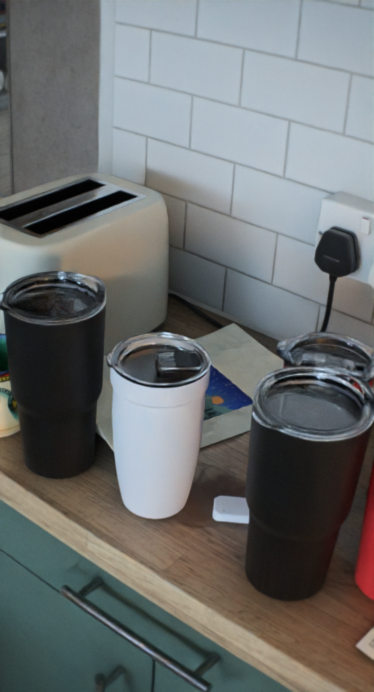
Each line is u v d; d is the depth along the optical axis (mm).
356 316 1080
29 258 951
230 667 845
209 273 1213
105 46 1180
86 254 993
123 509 871
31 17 3151
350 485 705
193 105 1118
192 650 877
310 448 667
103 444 961
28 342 811
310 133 1021
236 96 1069
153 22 1106
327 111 995
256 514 733
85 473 917
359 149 987
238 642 753
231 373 1096
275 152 1065
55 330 799
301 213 1075
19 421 897
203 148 1135
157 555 817
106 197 1089
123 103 1195
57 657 1084
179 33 1087
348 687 690
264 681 818
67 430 872
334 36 950
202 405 808
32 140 3408
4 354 989
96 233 999
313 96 999
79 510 867
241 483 914
